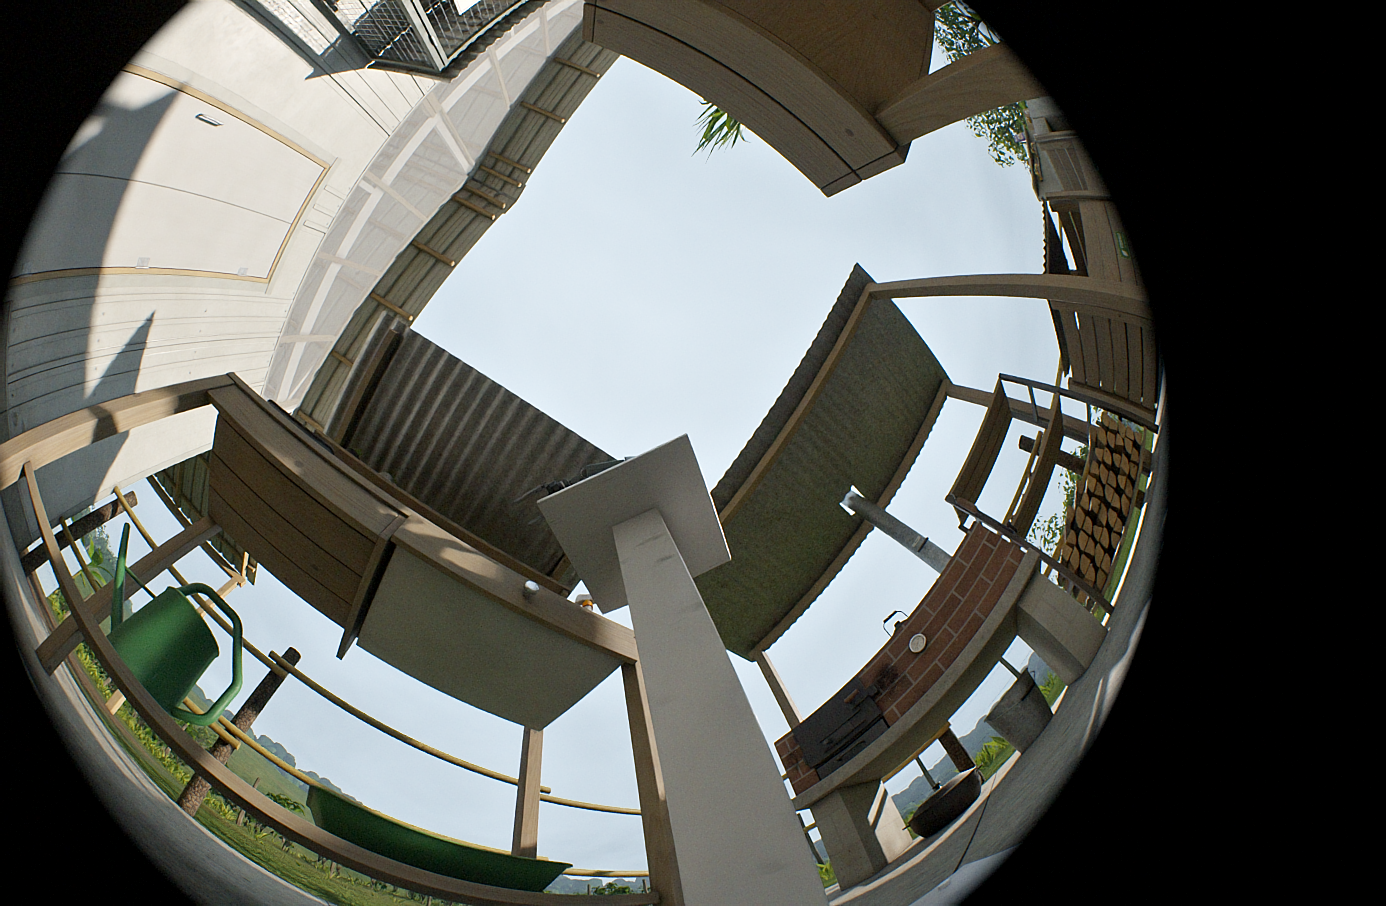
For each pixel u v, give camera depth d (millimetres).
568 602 803
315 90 897
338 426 1516
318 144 1258
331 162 1469
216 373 1609
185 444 1525
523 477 1631
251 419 596
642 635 424
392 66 1046
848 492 2035
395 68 1047
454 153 2642
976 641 584
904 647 889
